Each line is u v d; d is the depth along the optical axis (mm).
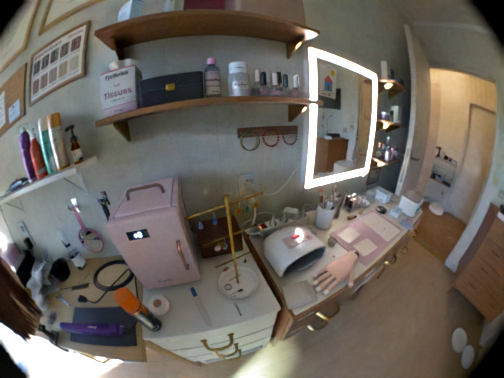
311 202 852
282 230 616
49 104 248
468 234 603
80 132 358
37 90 184
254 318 352
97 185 451
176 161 538
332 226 725
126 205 361
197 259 516
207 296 412
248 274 480
